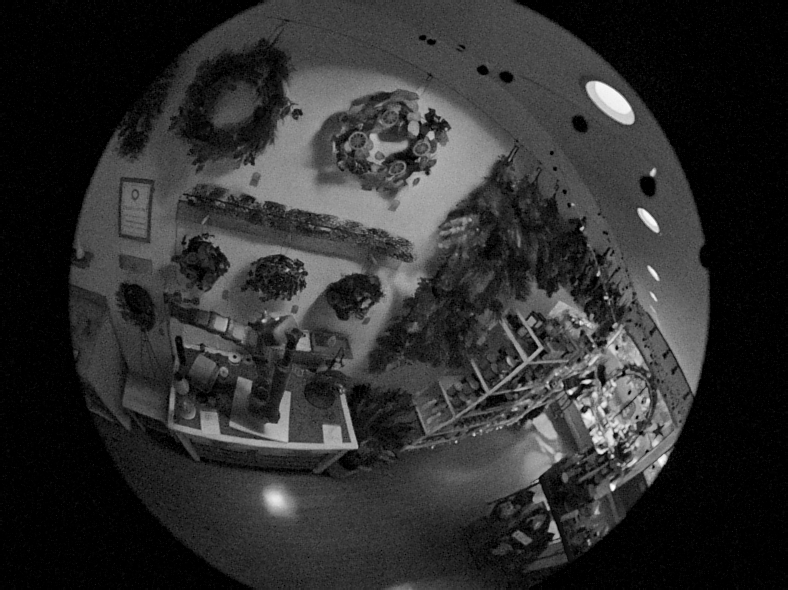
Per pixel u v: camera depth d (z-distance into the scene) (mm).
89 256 523
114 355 842
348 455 1304
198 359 1036
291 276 1012
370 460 1393
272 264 910
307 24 412
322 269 1129
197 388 994
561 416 3589
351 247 1076
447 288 1189
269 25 364
